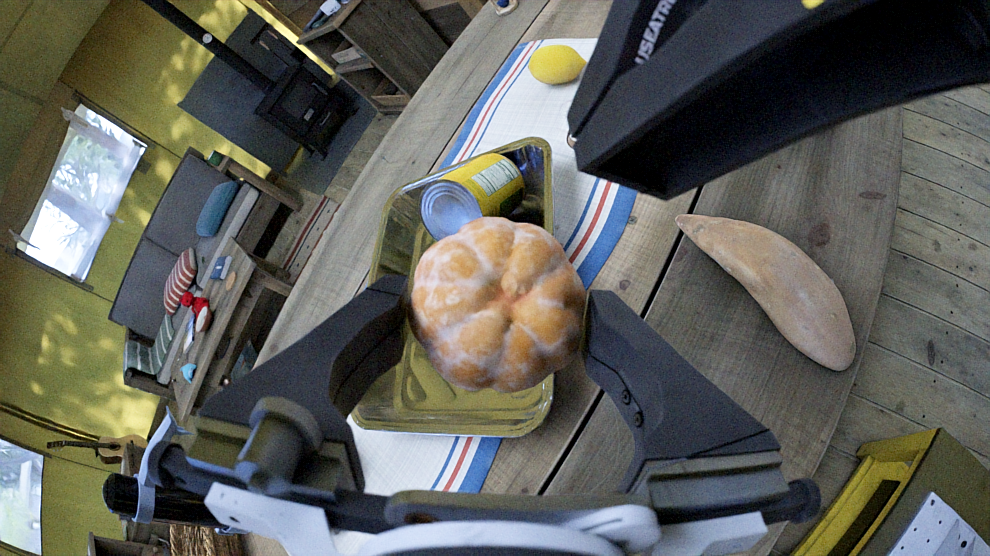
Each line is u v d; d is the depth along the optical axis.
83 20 1.531
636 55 0.075
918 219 0.728
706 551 0.076
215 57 2.344
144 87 2.172
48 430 2.080
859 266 0.261
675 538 0.075
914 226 0.732
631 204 0.412
